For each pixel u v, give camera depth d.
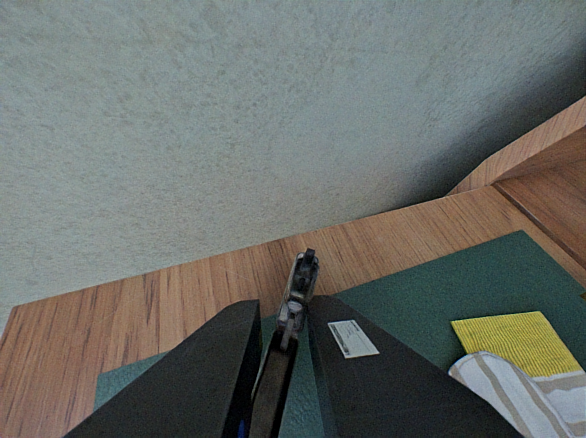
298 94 0.166
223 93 0.148
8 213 0.170
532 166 0.212
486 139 0.317
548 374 0.117
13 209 0.169
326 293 0.134
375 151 0.255
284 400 0.075
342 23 0.137
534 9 0.171
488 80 0.219
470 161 0.360
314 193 0.288
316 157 0.231
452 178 0.394
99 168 0.164
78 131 0.139
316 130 0.201
